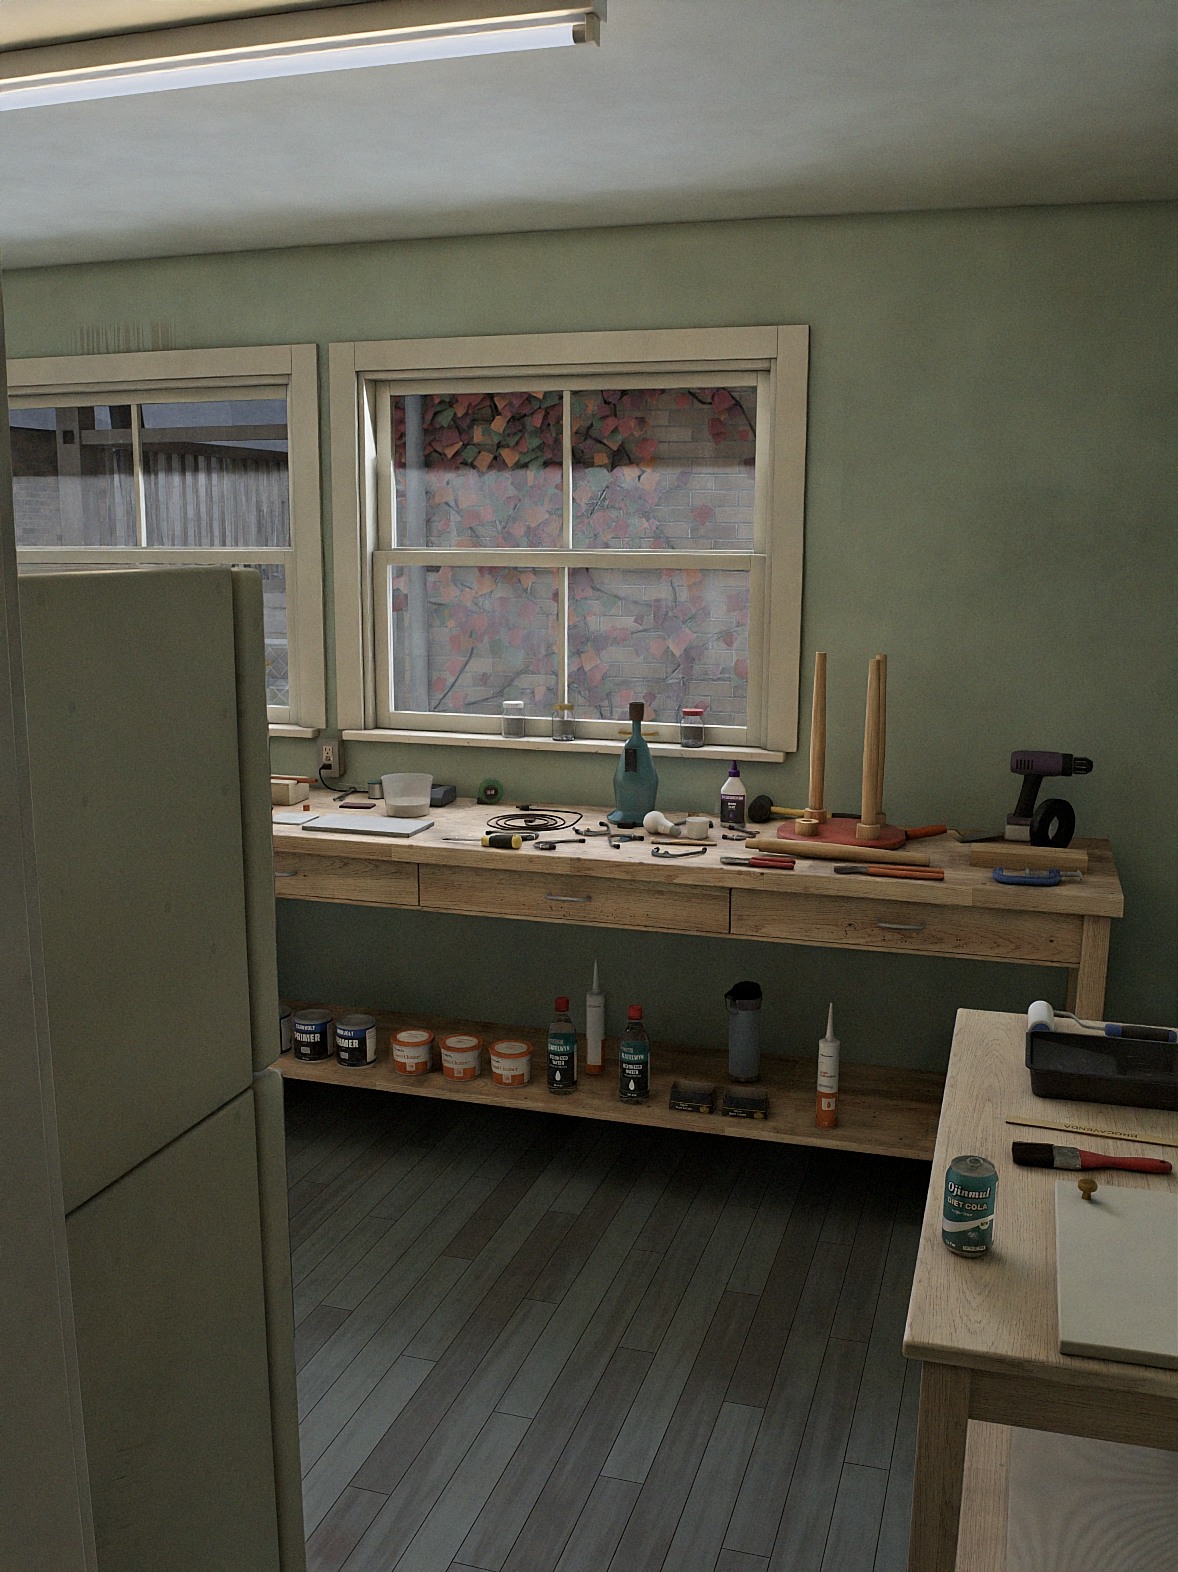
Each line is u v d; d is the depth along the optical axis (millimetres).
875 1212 3480
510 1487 2455
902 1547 2302
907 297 3510
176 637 1291
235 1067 1437
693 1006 4018
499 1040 3955
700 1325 2976
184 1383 1373
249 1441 1504
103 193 3293
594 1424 2636
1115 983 3659
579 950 4091
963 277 3463
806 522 3684
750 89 2515
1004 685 3610
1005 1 2062
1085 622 3524
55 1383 727
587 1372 2804
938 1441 1608
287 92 2536
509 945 4154
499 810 3870
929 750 3695
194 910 1348
